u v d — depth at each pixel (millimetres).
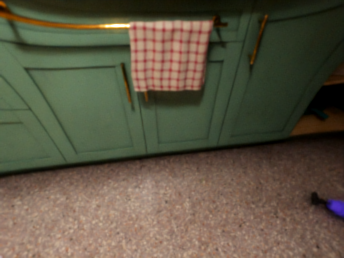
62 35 615
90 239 863
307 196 1041
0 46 628
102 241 858
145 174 1121
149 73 686
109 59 689
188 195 1028
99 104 824
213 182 1090
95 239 863
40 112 795
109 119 889
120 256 817
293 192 1056
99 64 696
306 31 753
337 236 916
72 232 885
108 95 800
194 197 1020
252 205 995
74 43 635
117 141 999
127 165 1167
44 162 1008
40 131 863
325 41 800
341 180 1128
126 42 659
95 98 800
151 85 723
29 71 685
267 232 899
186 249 840
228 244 858
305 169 1173
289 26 725
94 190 1041
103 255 819
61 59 663
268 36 736
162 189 1051
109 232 886
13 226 919
